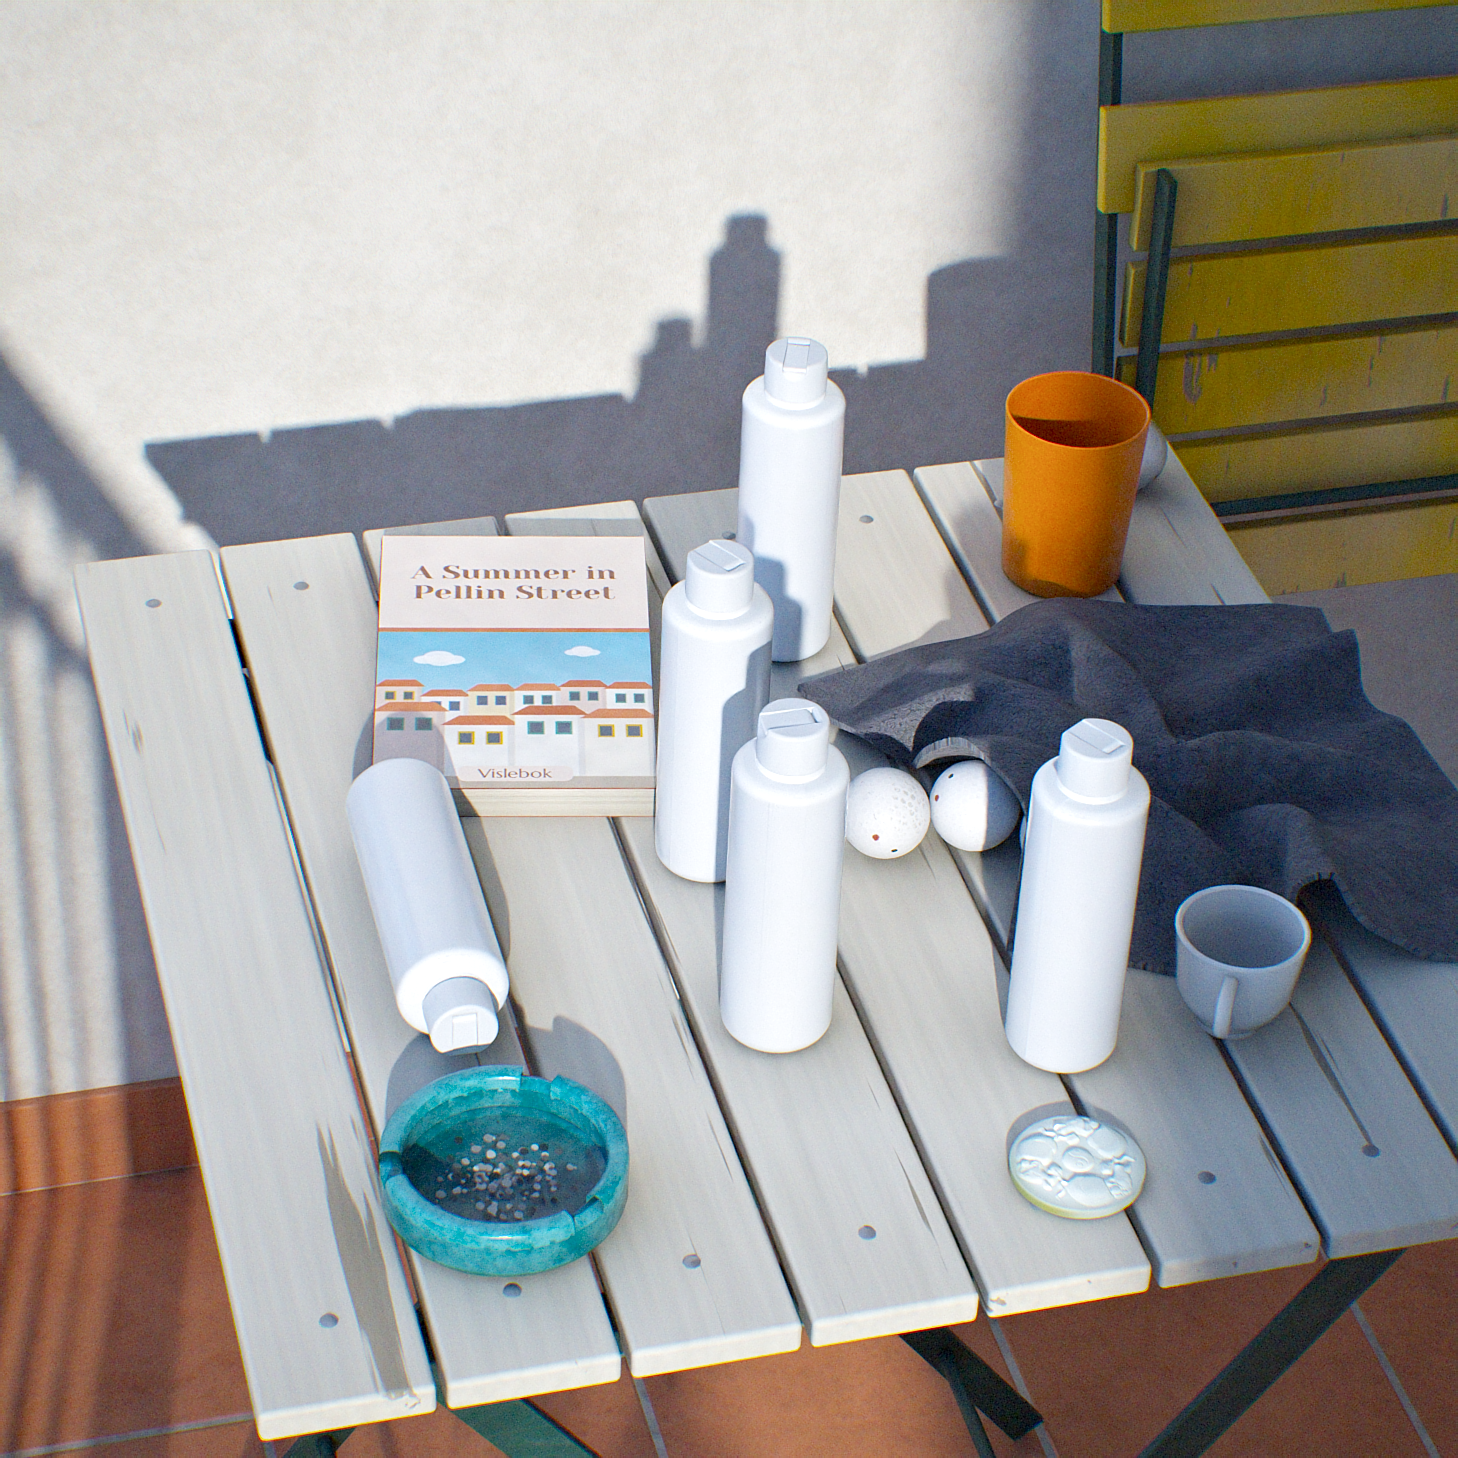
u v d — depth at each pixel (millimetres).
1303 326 2306
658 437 2335
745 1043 1637
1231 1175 1590
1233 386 2318
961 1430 2426
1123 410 1915
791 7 2177
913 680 1841
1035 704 1776
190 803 1764
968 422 2391
